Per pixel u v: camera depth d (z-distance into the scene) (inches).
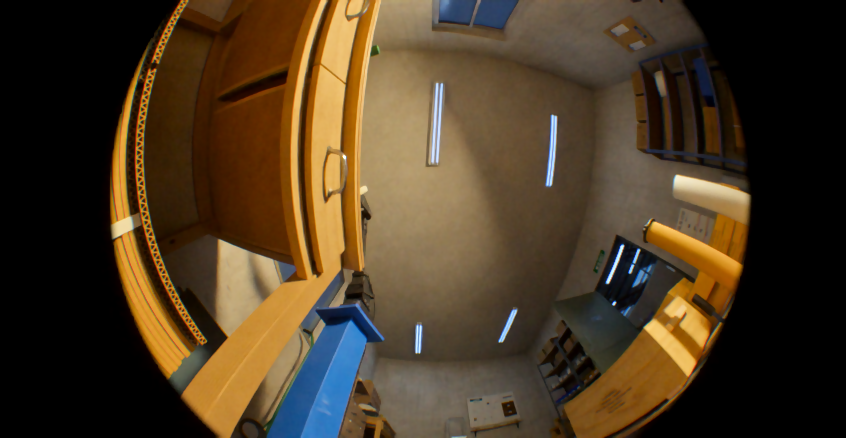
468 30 69.32
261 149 11.88
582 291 98.04
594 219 99.54
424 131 99.88
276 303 8.96
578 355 76.41
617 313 59.08
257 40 9.21
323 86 11.40
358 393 72.85
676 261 30.32
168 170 8.57
